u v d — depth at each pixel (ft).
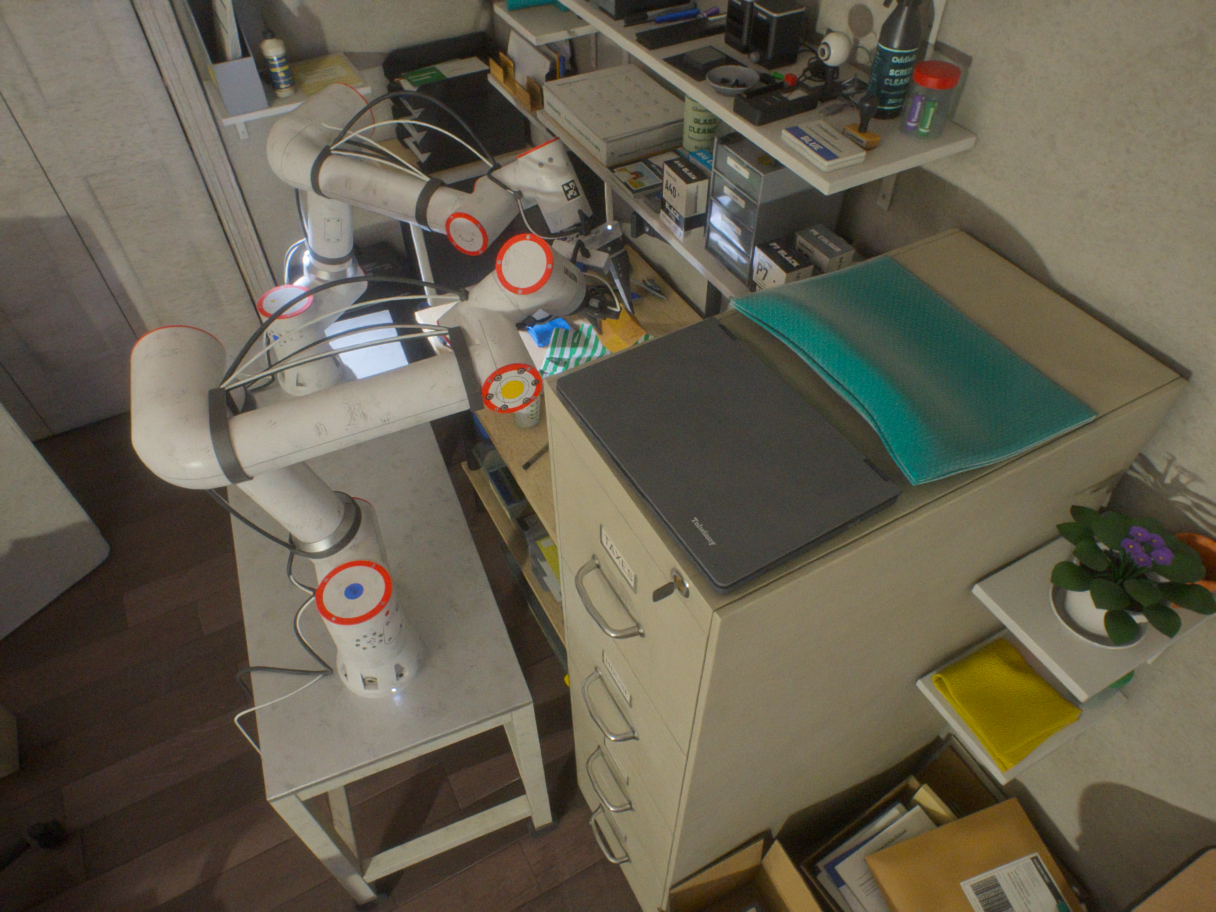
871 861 4.936
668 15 4.571
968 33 3.565
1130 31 2.980
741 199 4.223
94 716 6.858
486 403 3.384
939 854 4.873
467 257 6.038
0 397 8.426
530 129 8.387
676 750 3.477
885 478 2.773
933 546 3.000
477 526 8.155
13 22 6.525
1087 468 3.280
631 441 2.893
